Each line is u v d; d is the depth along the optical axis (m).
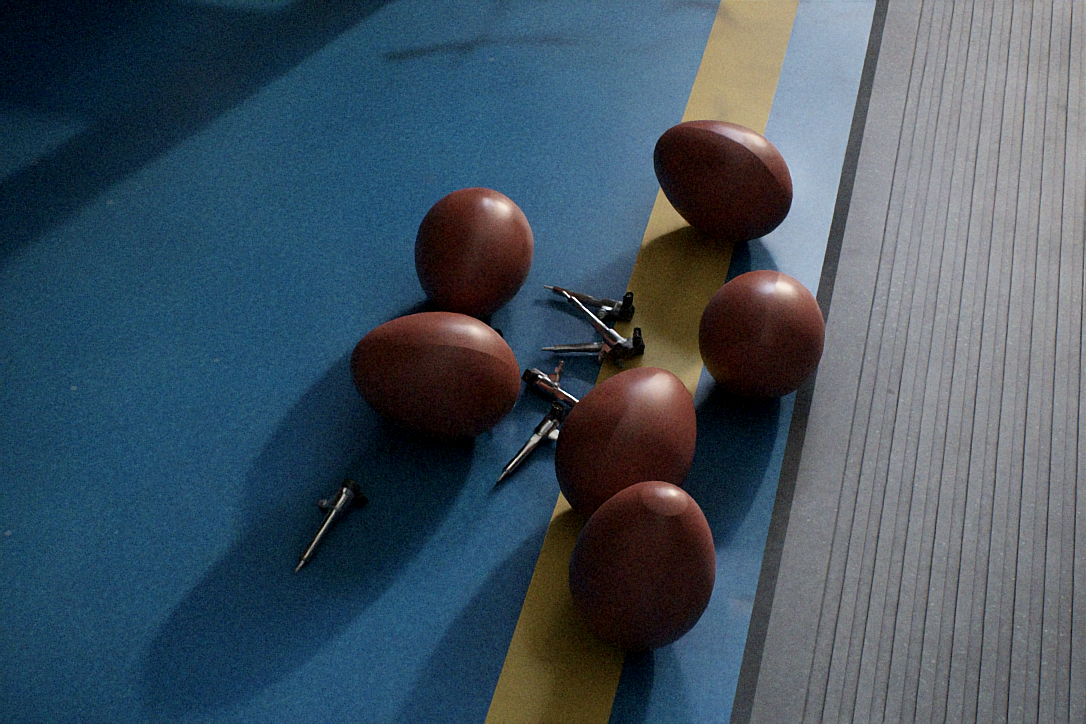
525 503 0.807
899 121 1.025
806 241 0.949
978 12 1.114
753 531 0.795
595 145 1.012
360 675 0.734
